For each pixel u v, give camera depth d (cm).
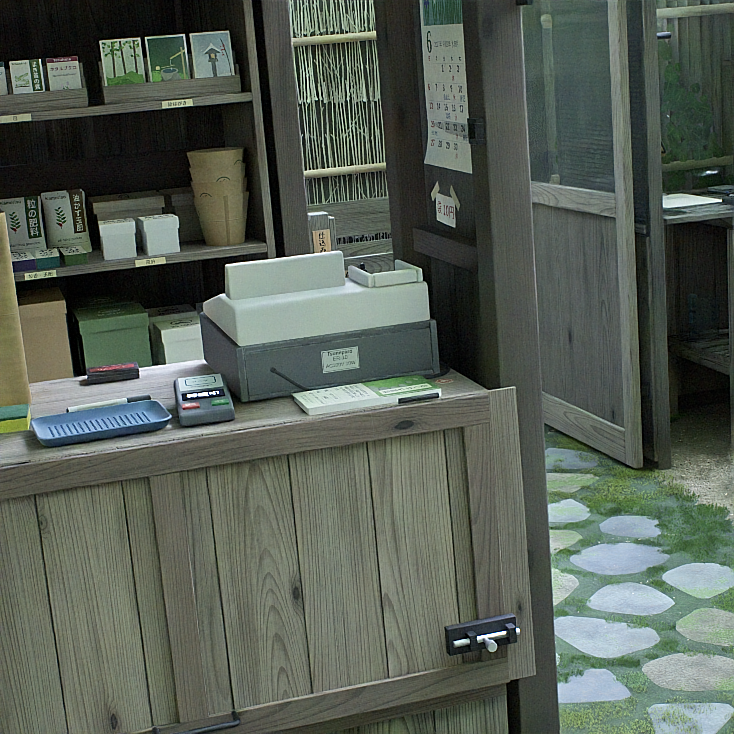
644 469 439.6
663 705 286.4
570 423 472.7
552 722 230.2
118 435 204.9
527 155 209.5
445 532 216.1
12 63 335.6
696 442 462.8
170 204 370.6
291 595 210.9
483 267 215.4
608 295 435.7
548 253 471.6
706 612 329.4
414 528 214.6
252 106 347.5
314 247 512.8
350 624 214.3
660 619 327.9
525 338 215.3
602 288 438.7
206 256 350.8
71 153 383.4
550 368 483.6
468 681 220.2
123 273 393.8
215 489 204.9
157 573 204.5
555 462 452.7
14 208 358.5
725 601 334.9
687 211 434.3
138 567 203.6
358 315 221.2
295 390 219.7
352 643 214.9
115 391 234.5
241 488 206.0
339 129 588.5
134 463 199.7
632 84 415.7
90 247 366.6
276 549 209.0
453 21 227.5
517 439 216.9
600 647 315.6
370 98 588.0
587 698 292.1
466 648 217.3
